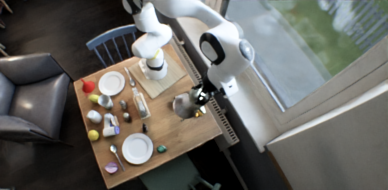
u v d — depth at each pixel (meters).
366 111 0.440
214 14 0.662
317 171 0.725
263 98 1.184
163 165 1.384
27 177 1.615
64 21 2.473
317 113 0.804
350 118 0.500
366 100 0.432
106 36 1.383
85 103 1.239
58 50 2.262
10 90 1.432
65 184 1.642
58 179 1.653
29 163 1.676
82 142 1.829
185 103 0.891
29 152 1.722
